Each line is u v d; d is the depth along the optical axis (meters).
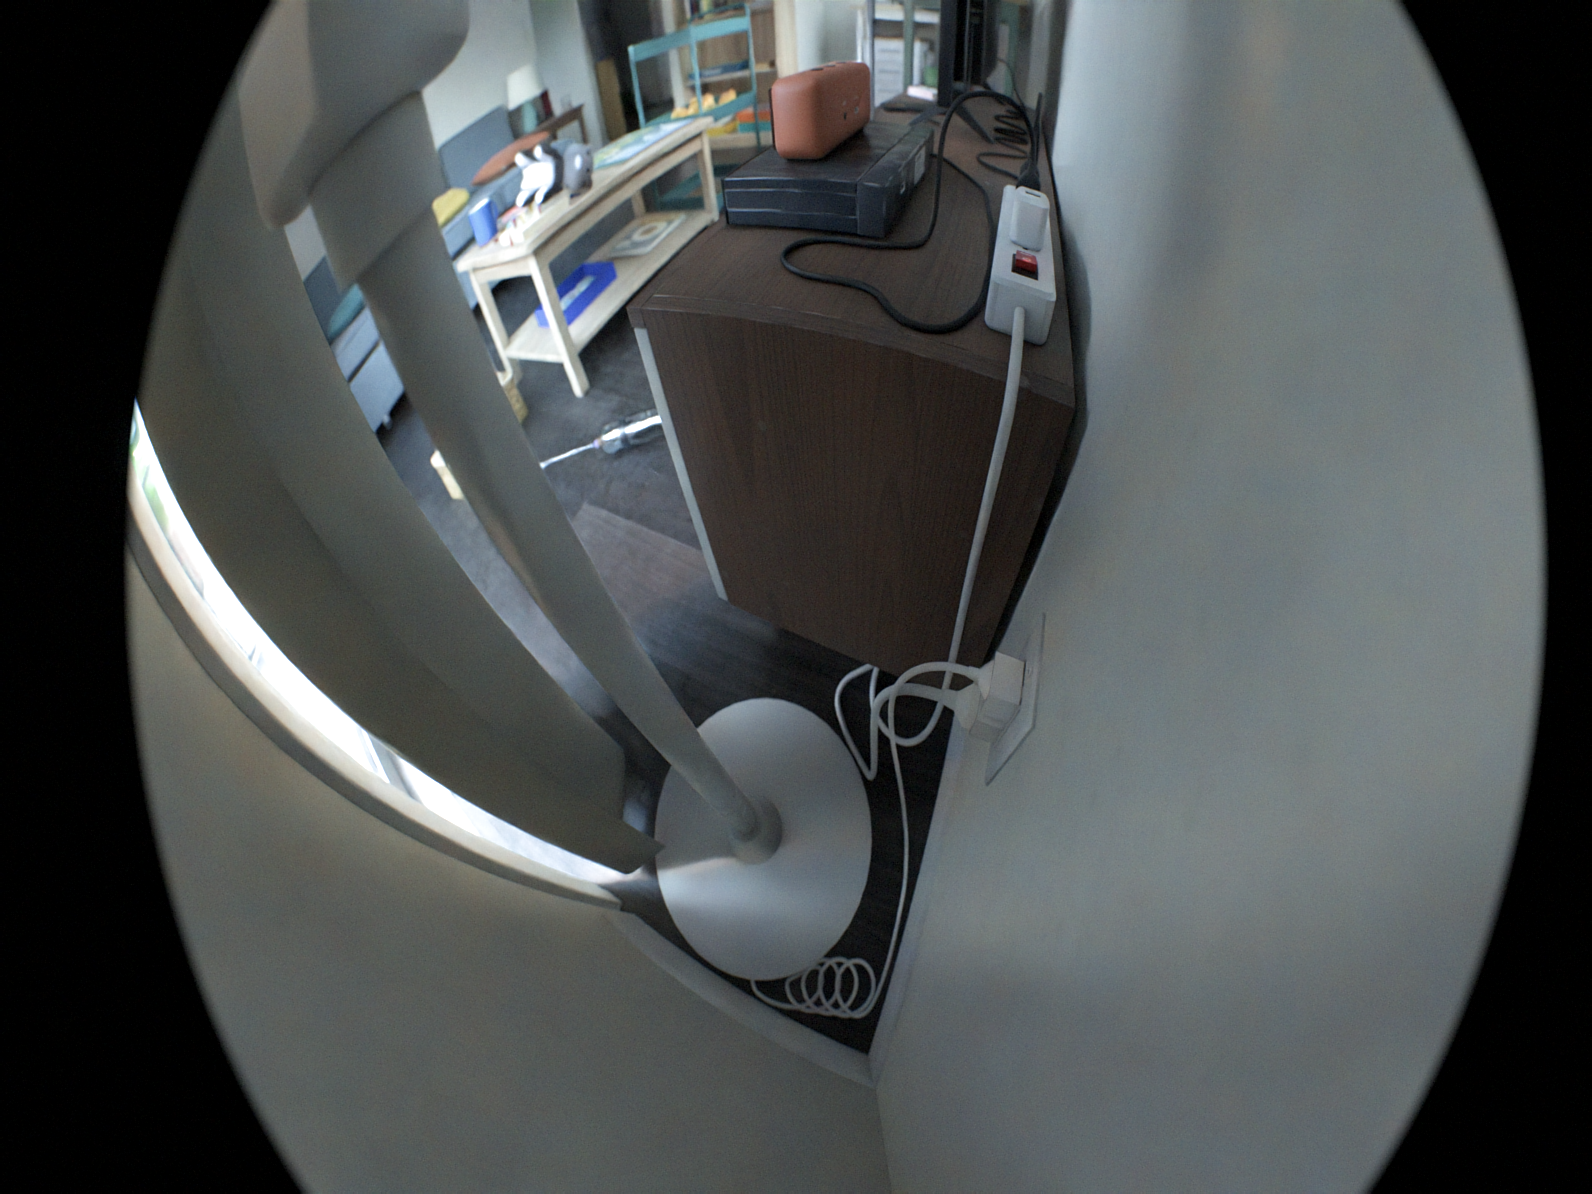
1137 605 0.147
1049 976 0.130
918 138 0.437
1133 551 0.160
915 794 0.627
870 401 0.324
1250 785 0.062
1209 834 0.072
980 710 0.317
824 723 0.668
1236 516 0.087
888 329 0.299
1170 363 0.139
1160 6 0.111
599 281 1.197
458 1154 0.051
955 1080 0.176
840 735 0.675
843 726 0.674
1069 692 0.207
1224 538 0.092
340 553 0.171
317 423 0.140
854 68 0.380
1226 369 0.095
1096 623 0.189
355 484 0.183
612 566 0.846
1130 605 0.153
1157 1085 0.053
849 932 0.538
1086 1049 0.087
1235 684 0.076
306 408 0.128
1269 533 0.071
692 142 1.236
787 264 0.347
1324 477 0.051
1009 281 0.269
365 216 0.050
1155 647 0.125
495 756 0.281
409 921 0.138
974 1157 0.114
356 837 0.140
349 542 0.180
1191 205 0.115
